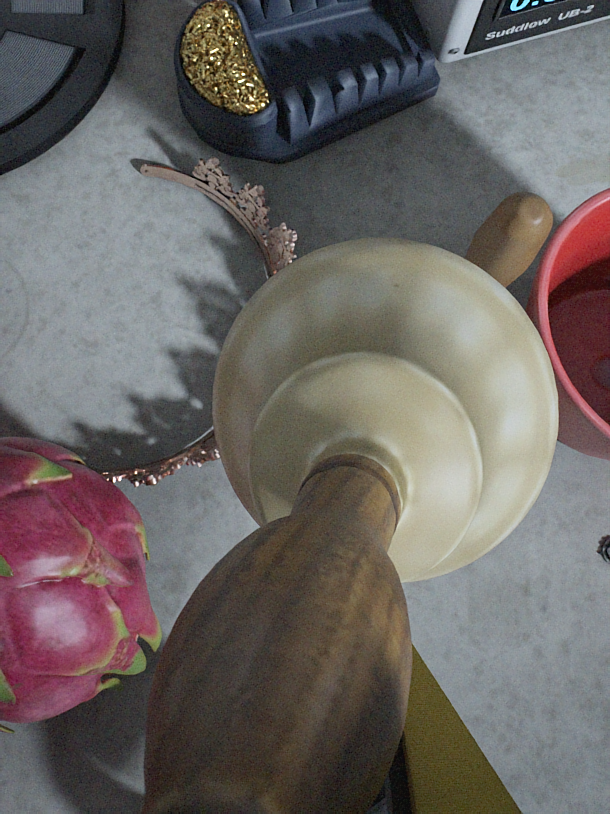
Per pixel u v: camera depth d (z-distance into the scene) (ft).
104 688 1.093
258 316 0.723
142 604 1.047
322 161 1.462
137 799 1.136
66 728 1.159
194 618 0.295
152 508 1.259
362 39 1.516
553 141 1.502
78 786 1.137
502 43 1.486
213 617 0.289
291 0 1.474
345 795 0.252
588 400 1.323
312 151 1.463
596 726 1.198
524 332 0.707
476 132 1.499
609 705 1.208
